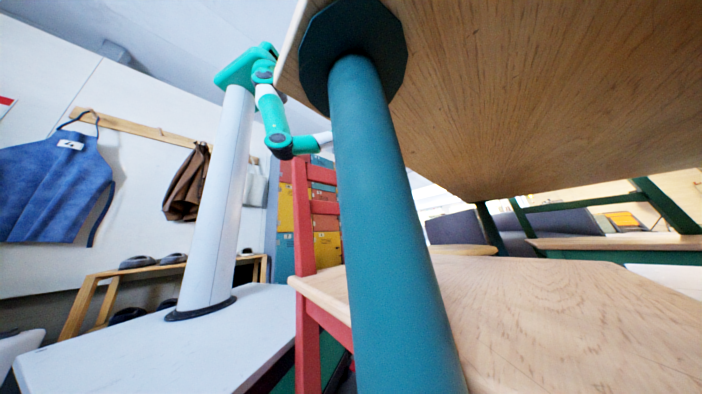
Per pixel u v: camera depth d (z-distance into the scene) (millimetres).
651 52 118
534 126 196
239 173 572
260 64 574
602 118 190
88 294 568
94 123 864
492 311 113
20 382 224
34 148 697
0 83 725
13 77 752
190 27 1006
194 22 985
